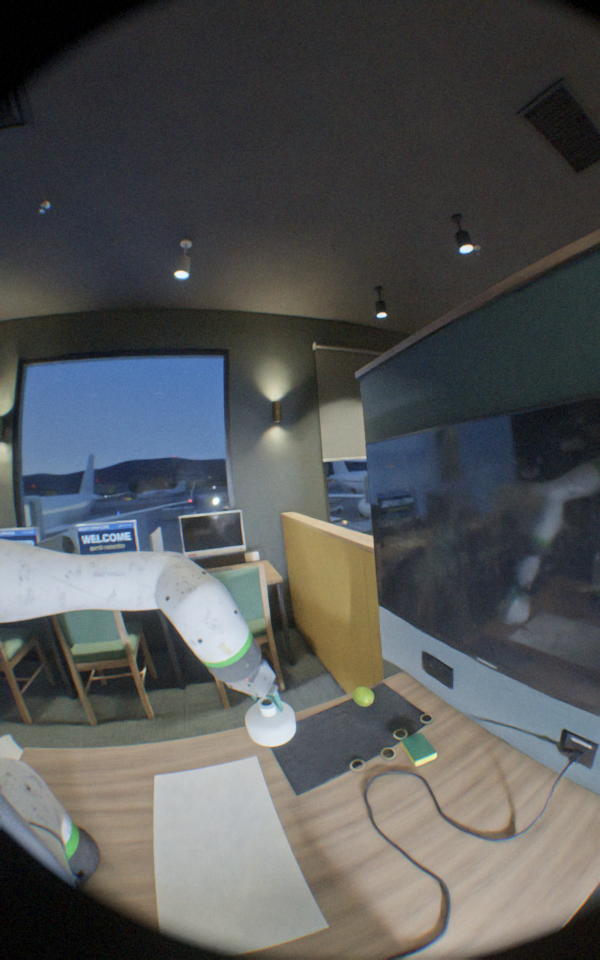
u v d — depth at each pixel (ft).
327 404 9.521
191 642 1.226
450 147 3.340
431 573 2.203
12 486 5.057
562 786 1.089
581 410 1.172
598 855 0.510
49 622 4.018
